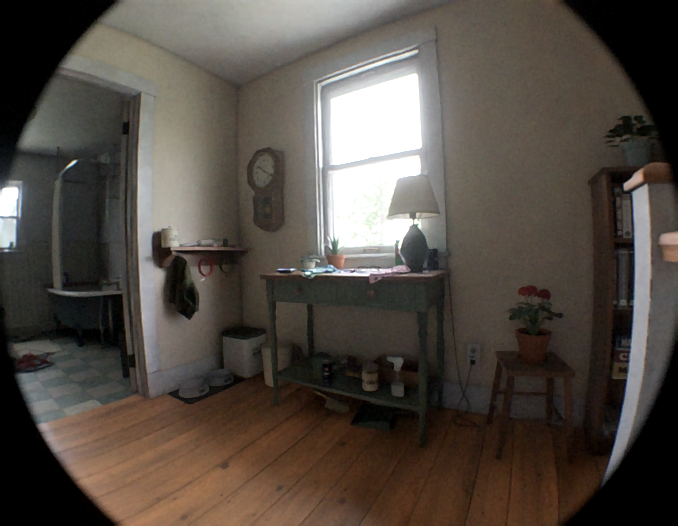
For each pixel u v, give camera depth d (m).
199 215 2.190
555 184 1.386
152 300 1.857
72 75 1.415
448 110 1.632
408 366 1.695
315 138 2.074
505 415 1.178
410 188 1.463
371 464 1.216
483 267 1.577
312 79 2.063
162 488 1.033
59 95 2.149
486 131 1.538
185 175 2.086
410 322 1.791
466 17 1.542
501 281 1.534
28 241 3.296
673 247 0.373
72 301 2.858
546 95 1.376
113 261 3.823
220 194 2.355
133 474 1.092
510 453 1.207
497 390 1.426
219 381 2.030
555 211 1.392
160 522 0.855
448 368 1.685
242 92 2.457
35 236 3.377
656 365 0.431
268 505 0.988
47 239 3.517
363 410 1.676
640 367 0.460
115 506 0.880
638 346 0.481
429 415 1.598
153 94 1.828
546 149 1.397
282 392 1.947
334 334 2.068
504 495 0.967
